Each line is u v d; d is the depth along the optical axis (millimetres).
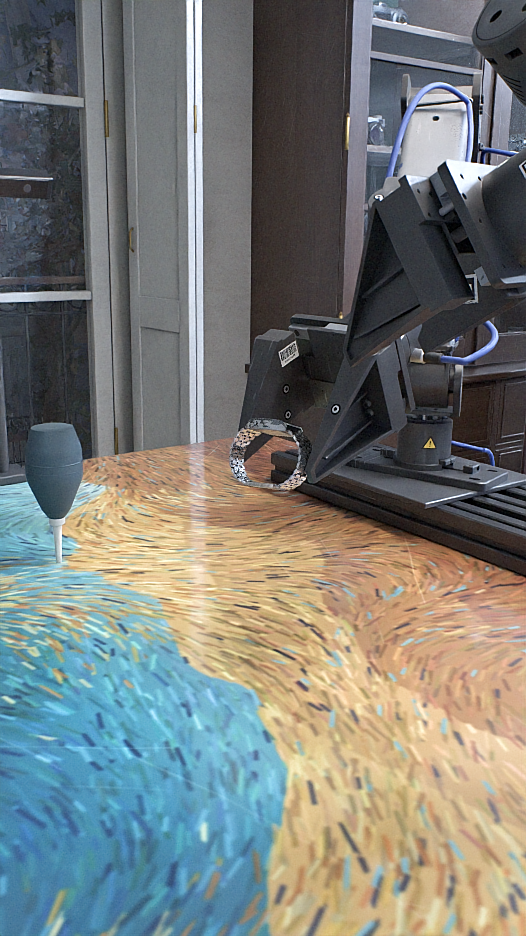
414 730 592
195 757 558
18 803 511
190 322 2120
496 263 454
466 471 1020
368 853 473
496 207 465
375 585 837
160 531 982
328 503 1092
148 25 2076
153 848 475
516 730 593
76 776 537
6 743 571
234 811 507
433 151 832
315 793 524
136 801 514
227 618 761
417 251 461
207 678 658
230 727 593
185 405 2185
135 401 2380
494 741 580
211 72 2192
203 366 2365
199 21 1967
